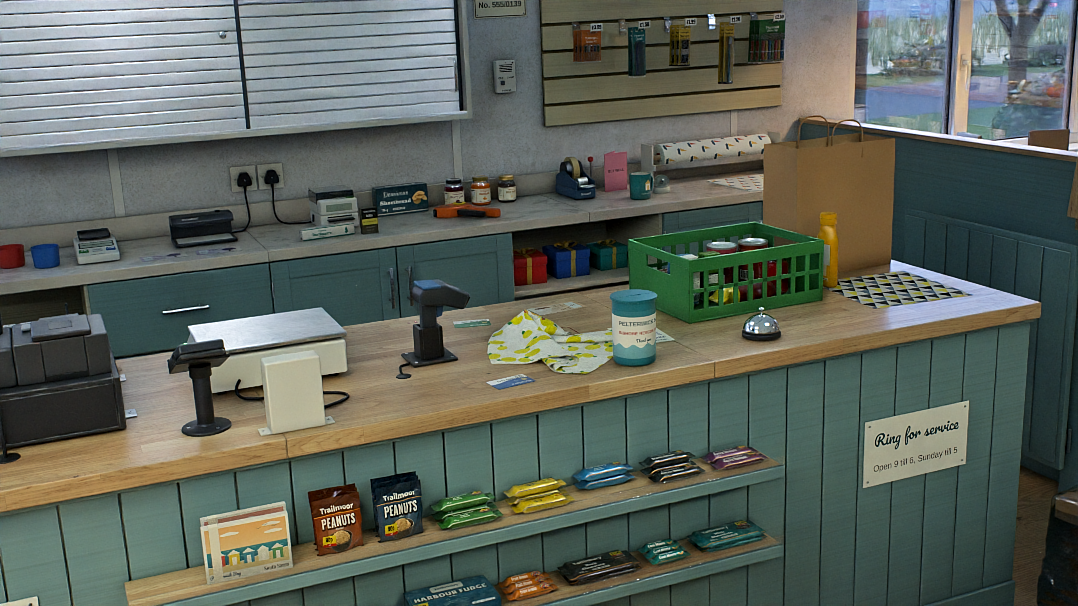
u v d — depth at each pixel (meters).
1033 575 3.380
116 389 2.158
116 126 3.729
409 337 2.695
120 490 2.025
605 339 2.583
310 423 2.152
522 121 4.522
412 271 3.974
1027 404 3.908
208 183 4.108
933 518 2.828
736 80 4.833
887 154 3.108
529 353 2.525
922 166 4.372
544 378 2.377
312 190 4.258
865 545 2.760
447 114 4.144
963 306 2.765
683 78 4.734
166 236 4.064
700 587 2.593
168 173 4.047
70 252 3.864
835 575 2.744
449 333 2.714
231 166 4.126
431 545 2.163
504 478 2.336
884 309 2.766
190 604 2.004
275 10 3.867
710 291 2.856
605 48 4.584
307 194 4.254
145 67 3.724
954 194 4.240
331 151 4.254
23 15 3.557
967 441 2.816
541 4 4.427
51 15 3.587
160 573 2.100
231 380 2.342
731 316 2.759
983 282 4.016
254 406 2.282
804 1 4.902
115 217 4.006
